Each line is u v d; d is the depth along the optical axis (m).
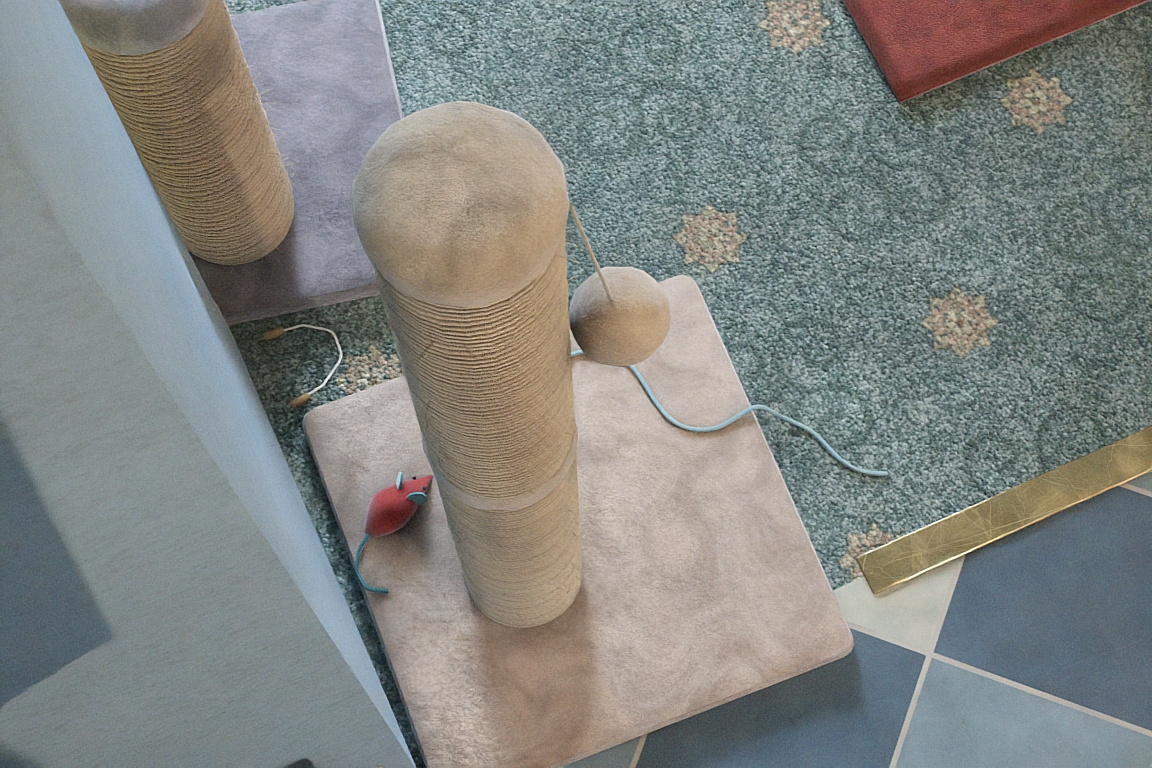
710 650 1.680
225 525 0.892
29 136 0.607
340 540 1.742
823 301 1.804
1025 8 1.880
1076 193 1.833
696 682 1.672
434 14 1.905
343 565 1.735
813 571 1.701
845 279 1.810
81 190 0.724
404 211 0.948
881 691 1.691
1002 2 1.882
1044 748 1.673
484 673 1.678
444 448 1.227
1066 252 1.814
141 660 1.030
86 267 0.614
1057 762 1.669
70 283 0.619
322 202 1.812
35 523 0.791
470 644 1.686
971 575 1.721
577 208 1.838
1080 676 1.691
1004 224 1.824
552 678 1.676
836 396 1.775
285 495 1.401
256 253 1.782
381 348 1.798
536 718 1.665
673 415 1.747
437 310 0.977
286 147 1.830
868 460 1.756
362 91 1.847
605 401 1.753
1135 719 1.679
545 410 1.172
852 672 1.696
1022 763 1.669
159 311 0.875
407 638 1.689
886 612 1.712
